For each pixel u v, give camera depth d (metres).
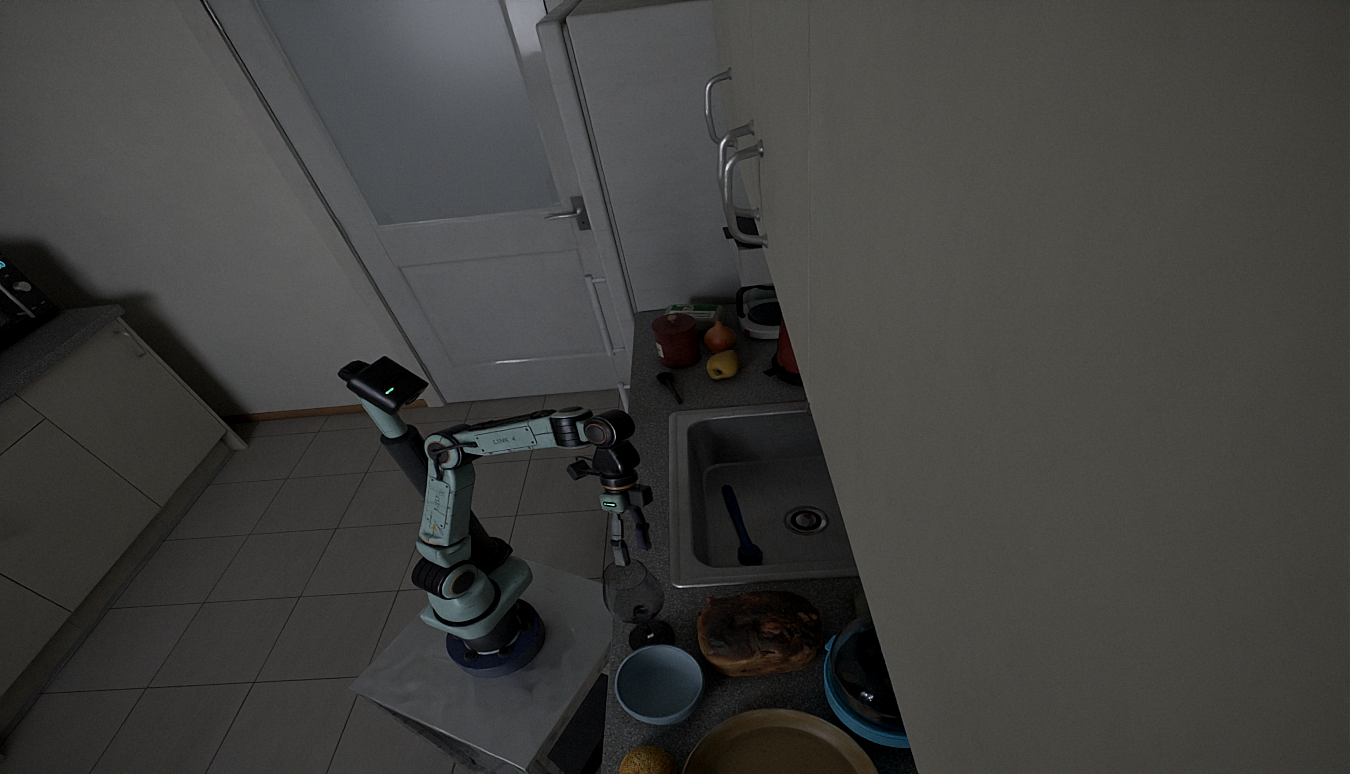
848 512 0.447
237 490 2.734
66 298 2.602
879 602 0.378
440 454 0.925
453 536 1.014
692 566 1.130
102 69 1.974
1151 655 0.121
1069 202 0.128
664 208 1.659
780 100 0.513
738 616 0.944
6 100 2.038
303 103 2.055
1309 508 0.083
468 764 1.567
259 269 2.509
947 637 0.250
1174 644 0.114
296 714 1.886
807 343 0.544
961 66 0.169
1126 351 0.116
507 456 2.715
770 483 1.487
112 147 2.151
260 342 2.781
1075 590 0.146
